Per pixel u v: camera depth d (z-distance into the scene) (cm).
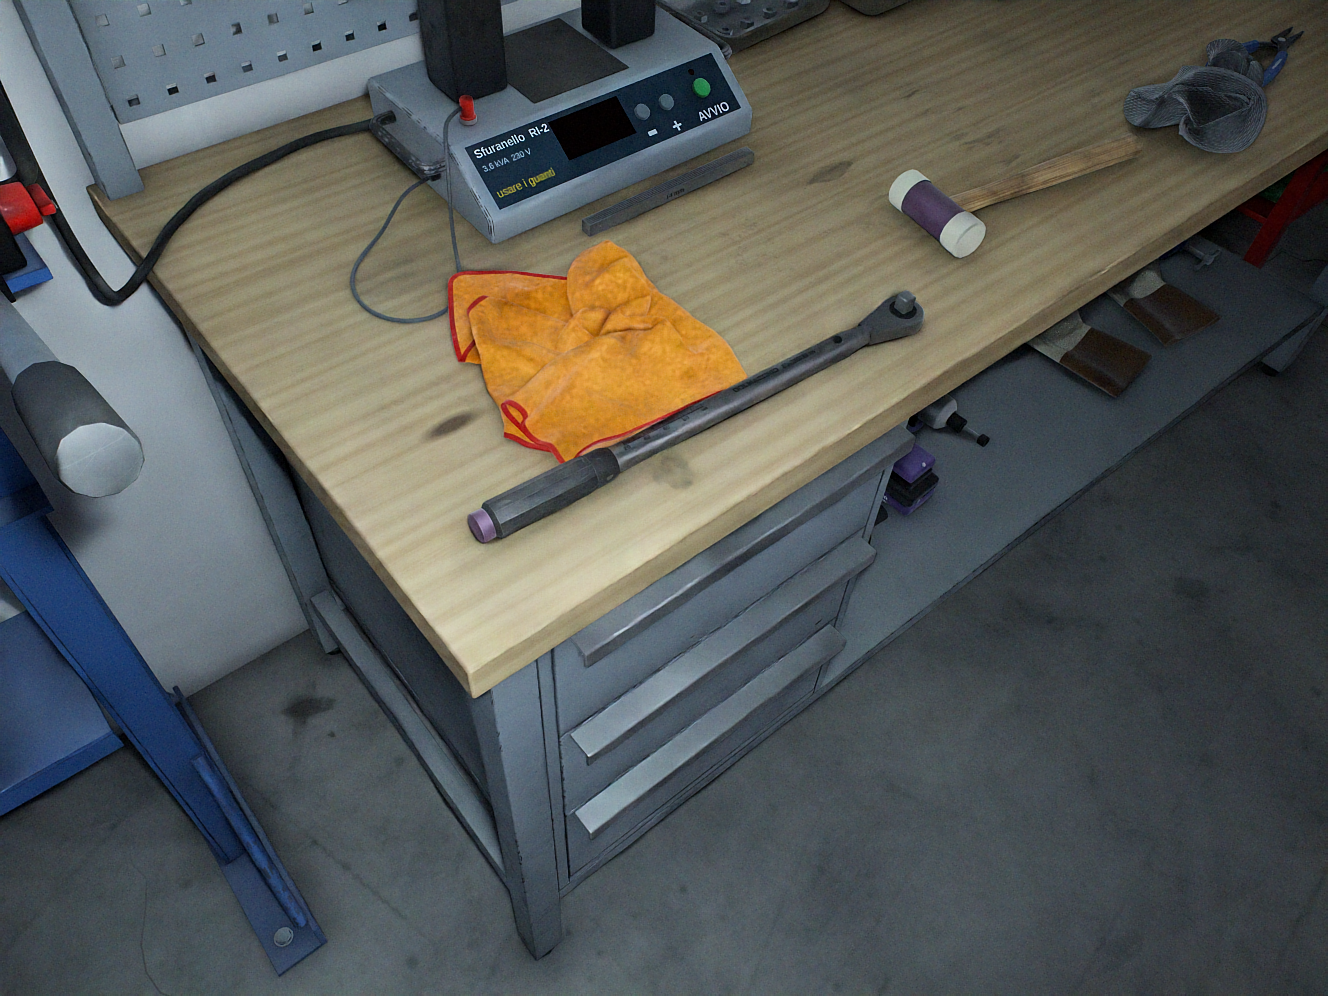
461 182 99.5
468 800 138.8
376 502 81.3
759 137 116.0
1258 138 119.2
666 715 114.8
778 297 98.8
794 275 101.0
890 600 159.4
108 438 34.7
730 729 123.1
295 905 138.2
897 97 122.3
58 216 88.0
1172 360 196.3
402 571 77.2
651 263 101.3
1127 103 122.8
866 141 116.2
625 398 89.2
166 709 119.6
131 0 95.4
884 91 123.0
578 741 100.2
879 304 98.7
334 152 110.7
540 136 102.3
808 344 94.8
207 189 104.2
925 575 162.6
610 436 81.9
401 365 91.0
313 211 104.2
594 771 111.3
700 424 85.6
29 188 79.2
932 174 112.7
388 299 96.4
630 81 107.5
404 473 83.2
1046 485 175.4
